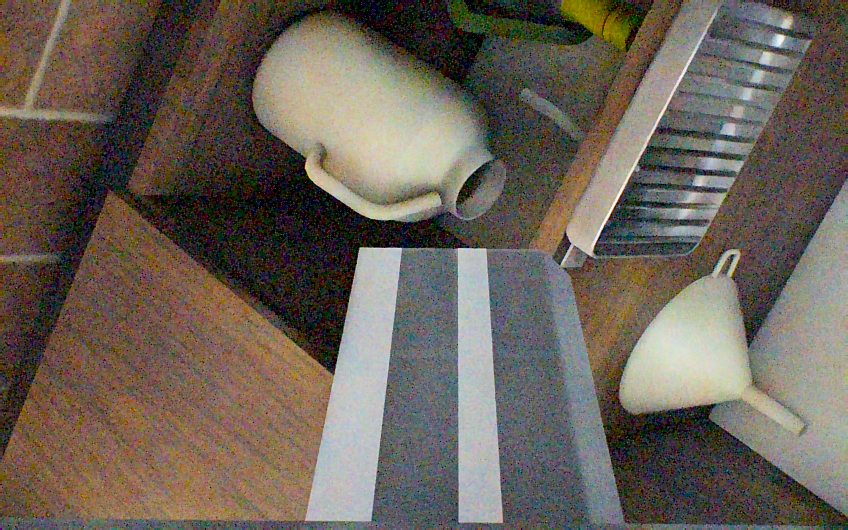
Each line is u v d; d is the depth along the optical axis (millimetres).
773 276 1173
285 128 1181
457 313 100
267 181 1273
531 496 75
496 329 97
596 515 74
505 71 1354
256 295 1108
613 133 893
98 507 1185
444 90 1124
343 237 1273
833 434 1177
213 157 1211
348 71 1143
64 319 1205
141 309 1152
